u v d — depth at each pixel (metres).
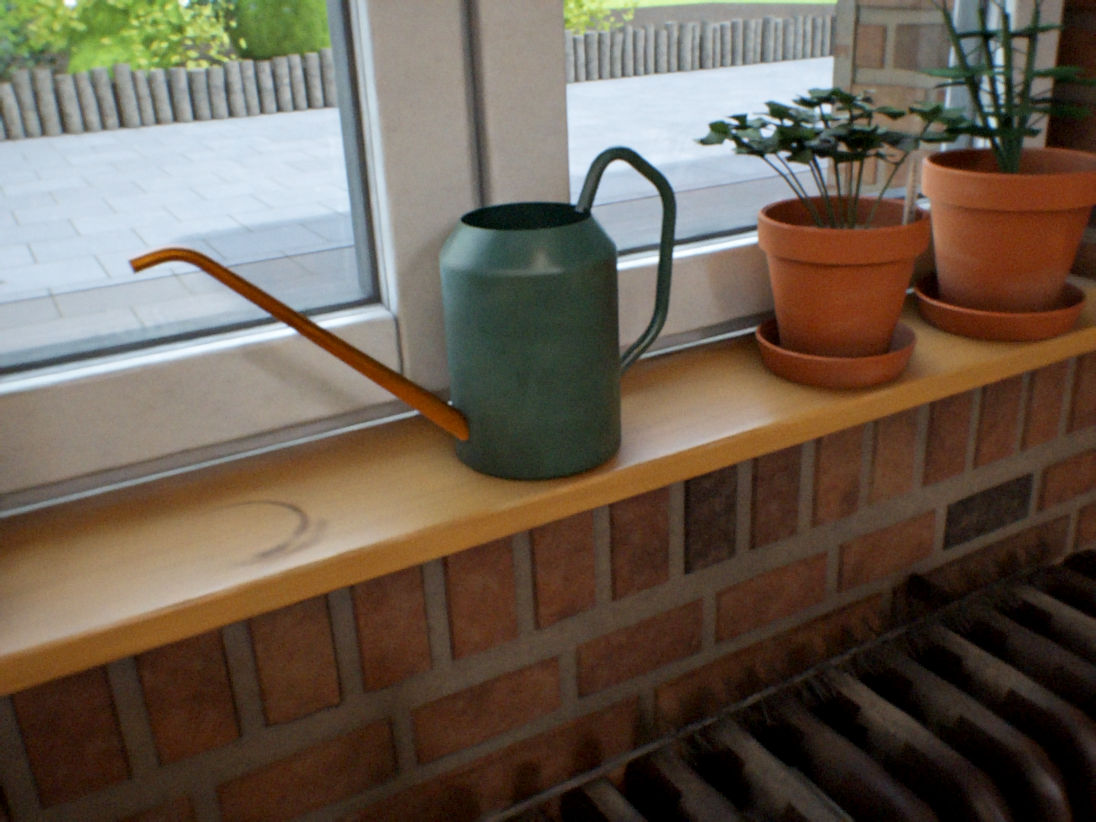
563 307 0.597
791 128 0.705
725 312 0.832
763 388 0.758
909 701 0.742
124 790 0.602
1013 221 0.791
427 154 0.666
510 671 0.721
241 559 0.564
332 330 0.671
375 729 0.673
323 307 0.695
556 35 0.685
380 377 0.600
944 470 0.891
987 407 0.895
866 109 0.760
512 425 0.622
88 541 0.589
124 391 0.617
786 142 0.723
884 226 0.795
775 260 0.751
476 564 0.674
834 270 0.719
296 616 0.619
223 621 0.541
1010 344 0.822
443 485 0.636
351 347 0.587
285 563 0.558
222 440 0.657
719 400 0.741
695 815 0.638
